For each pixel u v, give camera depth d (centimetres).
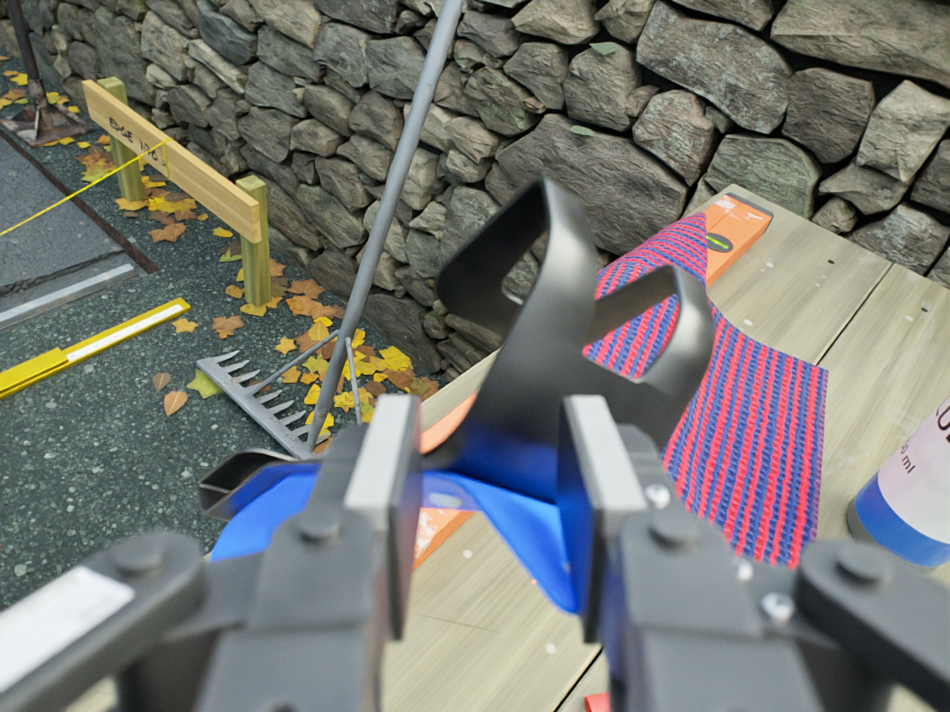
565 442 11.3
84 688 6.3
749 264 71.1
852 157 96.2
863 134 90.6
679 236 66.7
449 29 100.7
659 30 102.9
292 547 7.7
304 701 5.1
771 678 5.3
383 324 170.5
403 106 140.4
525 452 12.9
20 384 143.7
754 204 75.0
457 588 40.6
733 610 6.7
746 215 73.2
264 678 5.3
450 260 14.5
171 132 201.7
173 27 184.1
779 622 7.2
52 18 221.2
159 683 7.3
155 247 184.5
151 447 139.5
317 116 158.8
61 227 191.4
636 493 8.9
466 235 139.0
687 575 7.2
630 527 8.0
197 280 177.6
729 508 47.6
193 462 138.5
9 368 148.3
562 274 11.9
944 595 6.9
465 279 15.0
